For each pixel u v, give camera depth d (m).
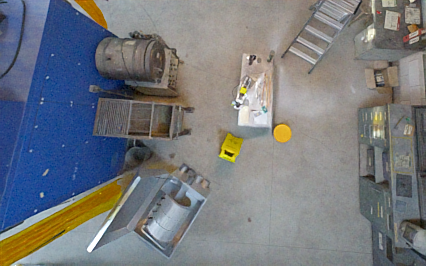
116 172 3.398
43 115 2.089
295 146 3.672
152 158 3.640
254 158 3.640
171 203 3.005
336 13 3.503
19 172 1.910
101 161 3.010
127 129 2.665
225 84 3.851
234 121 3.743
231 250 3.407
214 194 3.545
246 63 3.091
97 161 2.926
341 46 3.967
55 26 2.163
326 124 3.733
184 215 3.067
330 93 3.823
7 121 1.788
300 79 3.865
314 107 3.782
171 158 3.640
